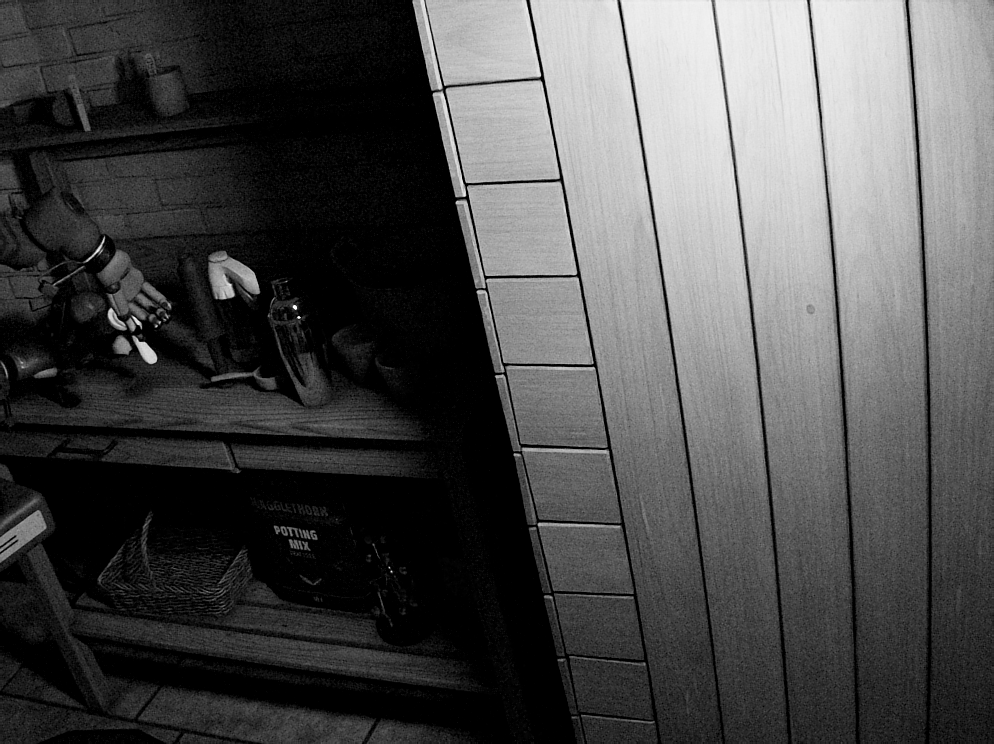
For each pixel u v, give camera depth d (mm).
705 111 1382
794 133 1359
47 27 2680
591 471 1696
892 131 1319
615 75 1397
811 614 1693
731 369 1541
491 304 1614
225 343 2535
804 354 1495
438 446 2134
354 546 2623
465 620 2621
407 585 2761
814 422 1538
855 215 1383
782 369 1517
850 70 1301
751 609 1724
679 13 1334
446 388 2201
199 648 2692
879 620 1659
